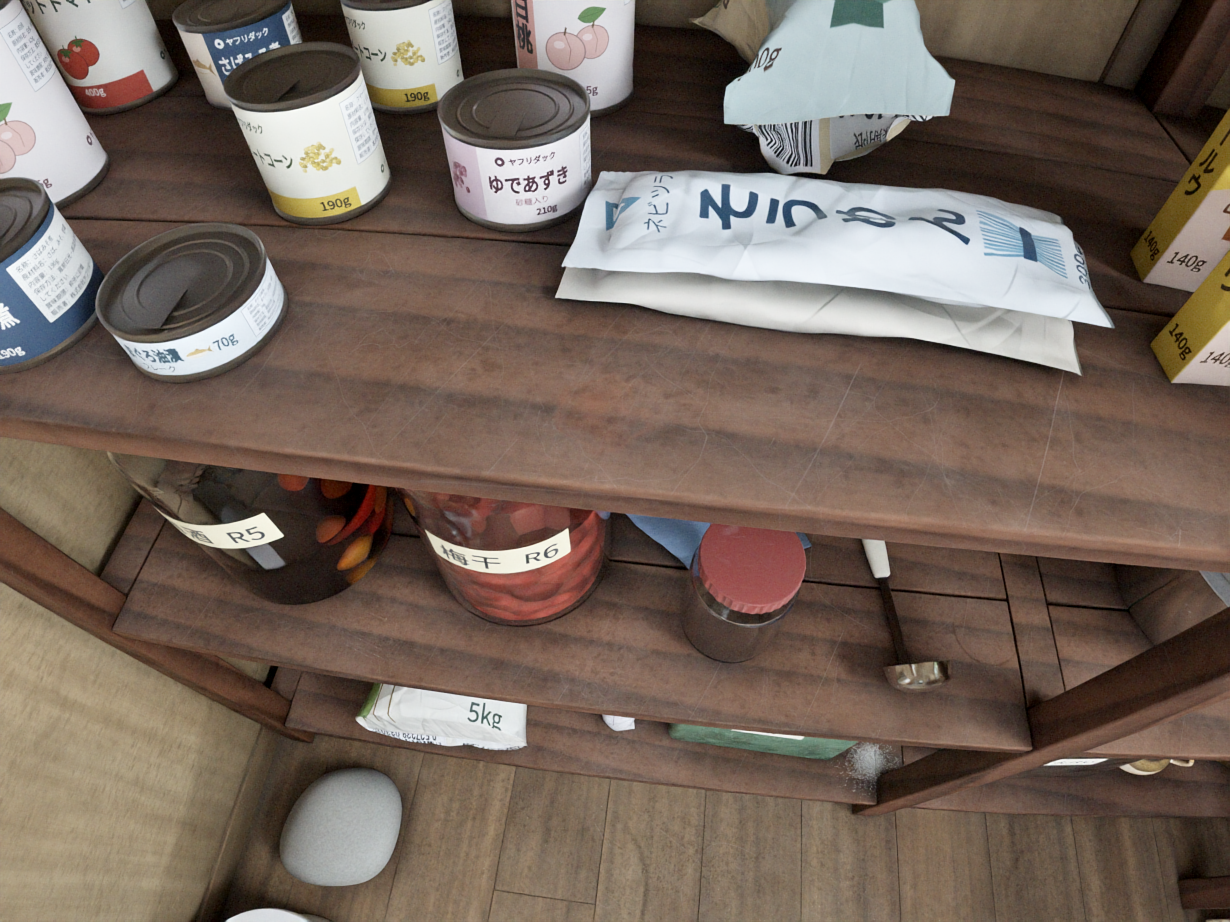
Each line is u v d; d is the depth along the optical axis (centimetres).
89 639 66.0
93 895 66.2
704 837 100.4
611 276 31.9
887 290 28.5
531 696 59.3
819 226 29.4
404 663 60.6
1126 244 37.3
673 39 50.9
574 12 37.3
